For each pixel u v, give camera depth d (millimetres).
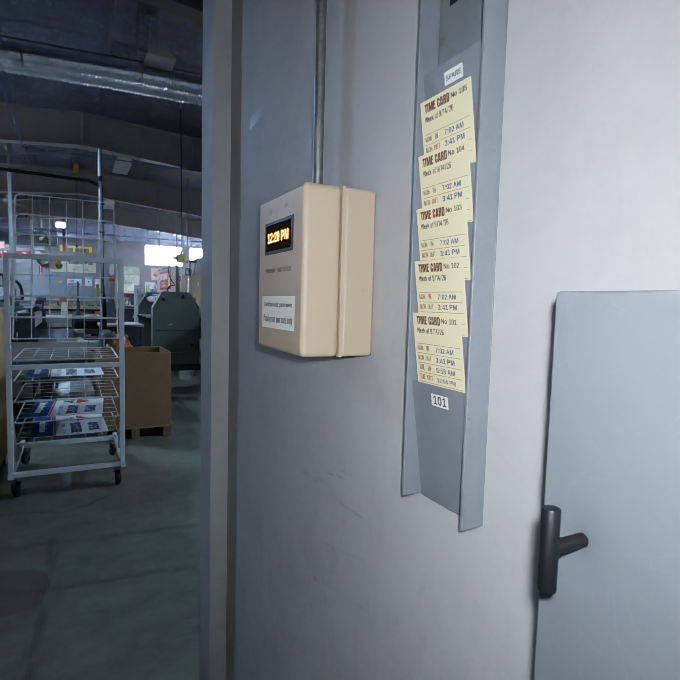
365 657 783
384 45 714
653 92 384
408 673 680
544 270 475
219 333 1447
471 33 555
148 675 1700
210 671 1517
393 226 699
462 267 529
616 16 409
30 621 1965
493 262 528
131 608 2063
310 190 687
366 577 777
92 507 3039
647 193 389
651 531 307
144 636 1895
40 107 8628
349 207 716
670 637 298
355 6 785
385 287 719
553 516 326
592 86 429
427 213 579
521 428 502
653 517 306
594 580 342
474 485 541
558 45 458
